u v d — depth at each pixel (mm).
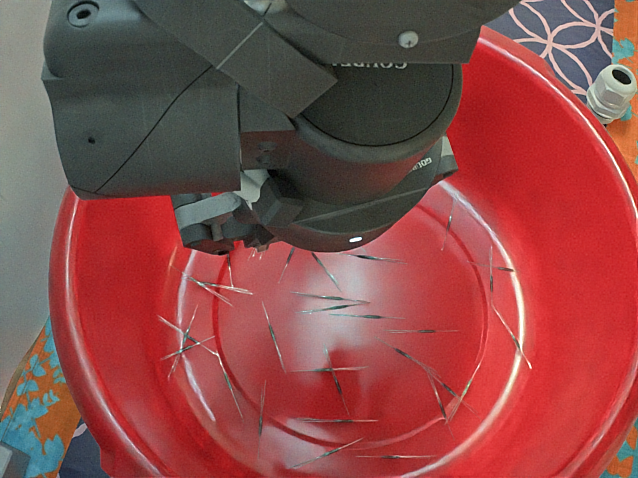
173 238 505
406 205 216
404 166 175
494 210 529
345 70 164
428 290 503
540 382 455
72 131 147
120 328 407
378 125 162
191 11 124
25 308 450
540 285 495
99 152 151
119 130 149
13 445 443
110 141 150
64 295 348
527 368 473
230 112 151
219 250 318
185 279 503
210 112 150
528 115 453
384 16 116
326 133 160
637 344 346
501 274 512
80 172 155
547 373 452
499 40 442
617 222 397
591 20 650
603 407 337
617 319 379
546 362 461
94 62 133
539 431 399
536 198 484
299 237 230
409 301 498
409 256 515
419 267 511
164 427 385
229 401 463
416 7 115
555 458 337
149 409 383
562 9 655
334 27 118
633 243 379
